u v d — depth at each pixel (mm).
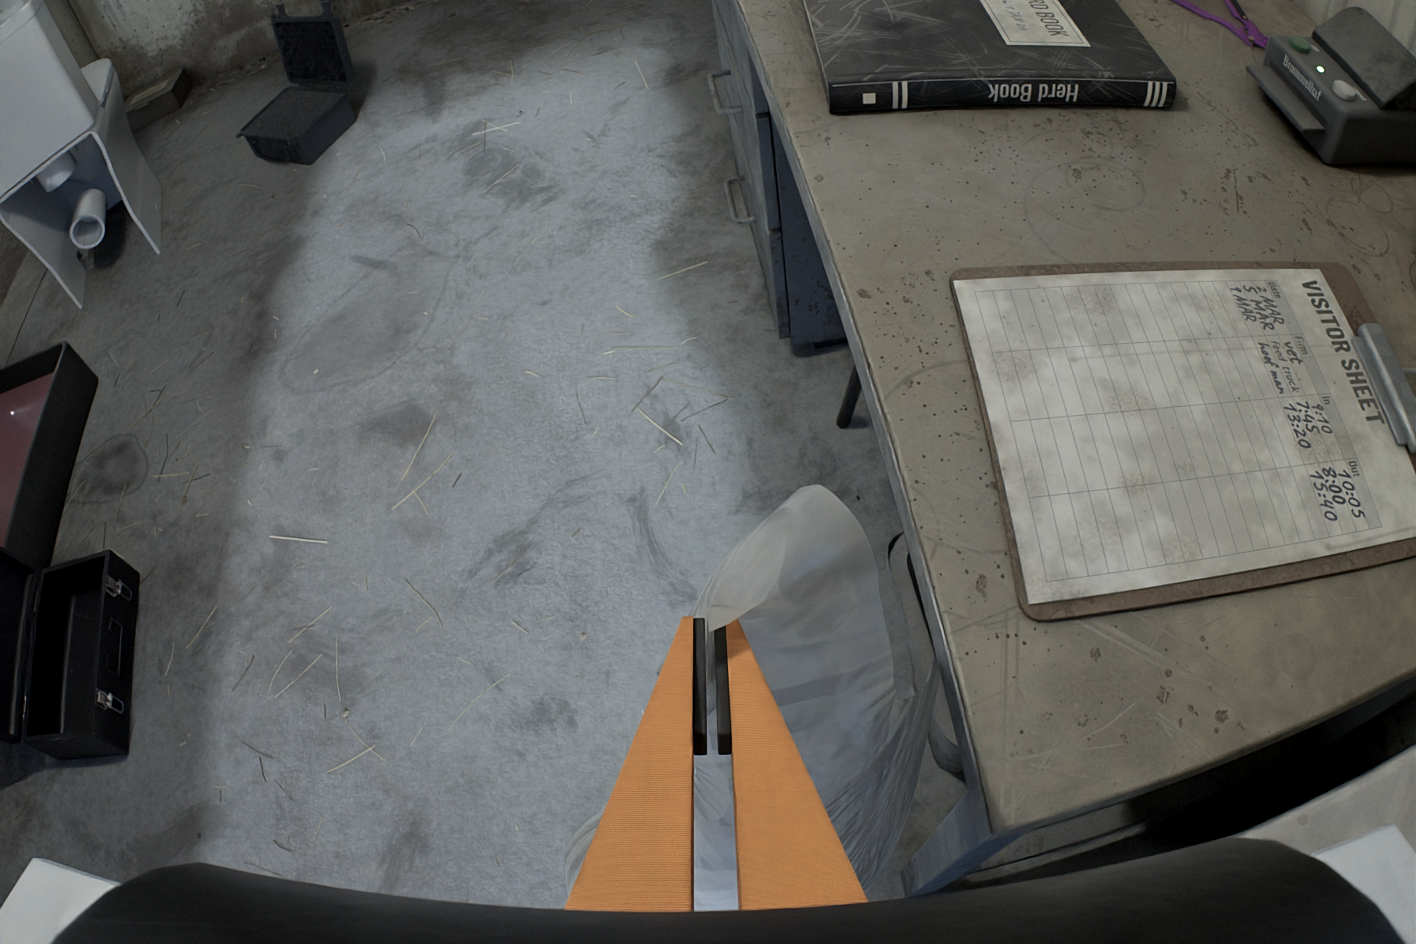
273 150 2014
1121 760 353
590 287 1607
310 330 1667
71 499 1530
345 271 1749
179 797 1150
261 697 1237
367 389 1552
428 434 1473
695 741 122
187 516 1455
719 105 1205
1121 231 527
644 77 1983
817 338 1407
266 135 1974
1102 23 623
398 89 2152
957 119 606
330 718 1207
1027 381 466
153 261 1936
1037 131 591
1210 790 845
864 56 615
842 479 1319
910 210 556
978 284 508
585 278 1622
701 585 1257
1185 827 953
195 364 1678
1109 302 489
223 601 1343
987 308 498
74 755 1177
